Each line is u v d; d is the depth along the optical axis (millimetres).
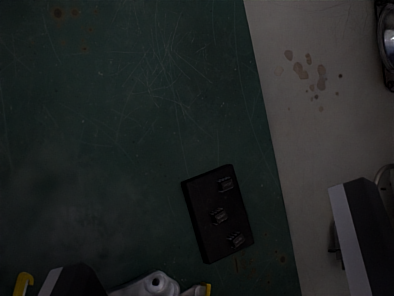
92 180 446
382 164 574
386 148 580
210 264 476
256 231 499
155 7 492
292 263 509
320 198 536
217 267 478
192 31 504
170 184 473
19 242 414
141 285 443
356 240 111
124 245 448
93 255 436
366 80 582
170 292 452
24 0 446
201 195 474
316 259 524
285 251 508
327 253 530
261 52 533
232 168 490
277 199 513
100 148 453
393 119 590
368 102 579
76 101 451
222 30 516
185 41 499
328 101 557
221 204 480
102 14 471
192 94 494
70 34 457
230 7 524
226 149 499
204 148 491
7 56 434
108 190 450
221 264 480
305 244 521
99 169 450
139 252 452
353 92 572
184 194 474
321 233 530
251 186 504
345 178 552
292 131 534
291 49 548
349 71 574
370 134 573
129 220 453
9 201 417
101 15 471
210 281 473
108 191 450
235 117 508
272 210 509
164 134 478
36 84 440
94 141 452
